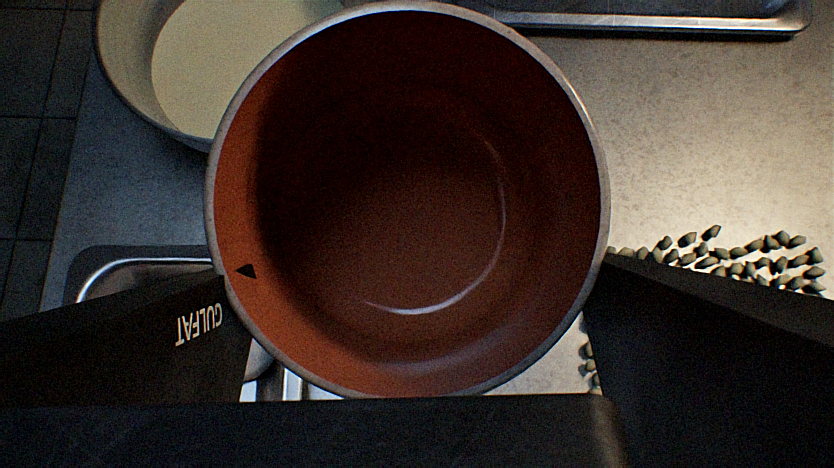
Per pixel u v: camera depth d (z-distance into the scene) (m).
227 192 0.131
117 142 0.536
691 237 0.514
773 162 0.546
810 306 0.072
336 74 0.157
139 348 0.085
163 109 0.515
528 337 0.134
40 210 1.407
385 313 0.201
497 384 0.123
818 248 0.523
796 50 0.581
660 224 0.526
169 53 0.532
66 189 0.522
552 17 0.562
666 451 0.092
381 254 0.201
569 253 0.142
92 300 0.095
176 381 0.097
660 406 0.093
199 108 0.517
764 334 0.064
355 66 0.157
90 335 0.073
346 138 0.200
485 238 0.201
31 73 1.510
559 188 0.156
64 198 0.520
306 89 0.153
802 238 0.514
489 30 0.122
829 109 0.563
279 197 0.190
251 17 0.545
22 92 1.494
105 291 0.469
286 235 0.194
